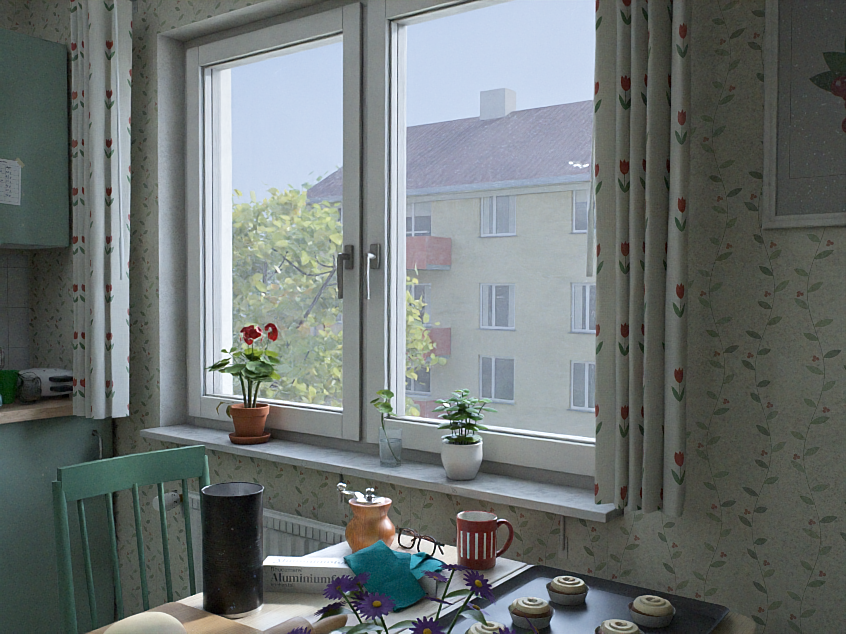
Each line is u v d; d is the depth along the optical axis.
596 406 1.553
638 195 1.489
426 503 2.044
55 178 2.906
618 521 1.739
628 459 1.541
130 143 2.749
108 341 2.587
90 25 2.509
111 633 1.144
